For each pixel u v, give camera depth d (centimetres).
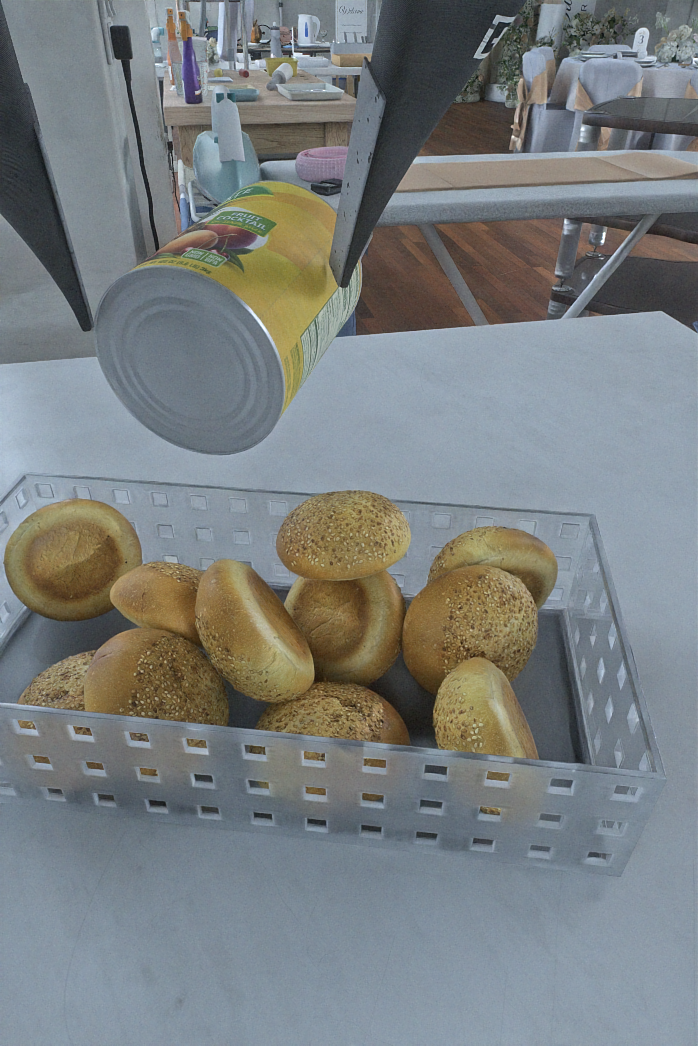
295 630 35.6
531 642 36.3
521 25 901.4
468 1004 26.9
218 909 29.6
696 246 398.8
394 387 69.4
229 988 27.3
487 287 339.9
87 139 93.6
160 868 31.0
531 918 29.4
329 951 28.4
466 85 918.6
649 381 70.9
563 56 955.4
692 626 43.2
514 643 35.3
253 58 918.7
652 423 63.9
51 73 88.6
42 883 30.5
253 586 33.8
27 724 33.0
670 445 60.7
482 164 124.1
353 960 28.1
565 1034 26.2
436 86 20.2
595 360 74.9
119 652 31.8
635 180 115.1
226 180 102.7
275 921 29.3
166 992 27.2
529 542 37.8
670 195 108.4
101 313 25.5
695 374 72.3
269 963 28.0
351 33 847.2
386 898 30.1
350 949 28.4
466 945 28.6
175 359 25.8
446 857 31.5
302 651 33.9
